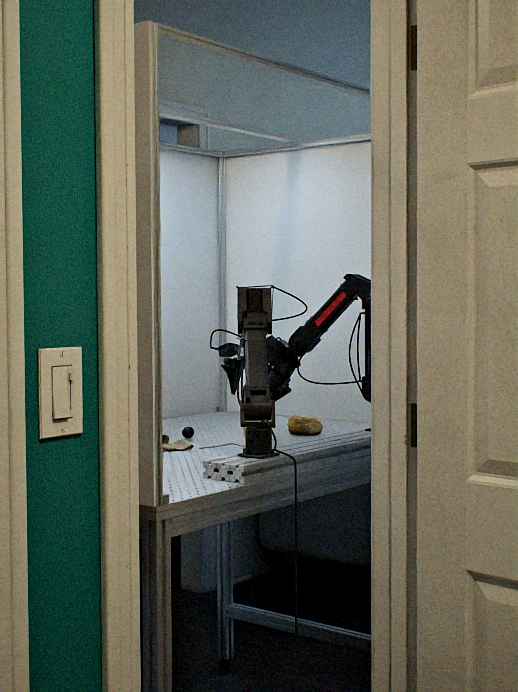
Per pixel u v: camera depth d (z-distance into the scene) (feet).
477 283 6.162
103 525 4.362
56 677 4.209
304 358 11.190
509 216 5.968
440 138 6.283
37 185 4.077
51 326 4.149
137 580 4.521
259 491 7.229
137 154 6.353
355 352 10.771
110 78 4.308
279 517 15.279
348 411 10.853
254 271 11.586
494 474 6.123
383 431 6.830
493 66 6.011
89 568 4.341
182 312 11.358
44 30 4.089
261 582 15.333
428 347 6.398
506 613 6.070
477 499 6.180
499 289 6.031
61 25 4.158
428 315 6.390
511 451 6.010
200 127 14.507
